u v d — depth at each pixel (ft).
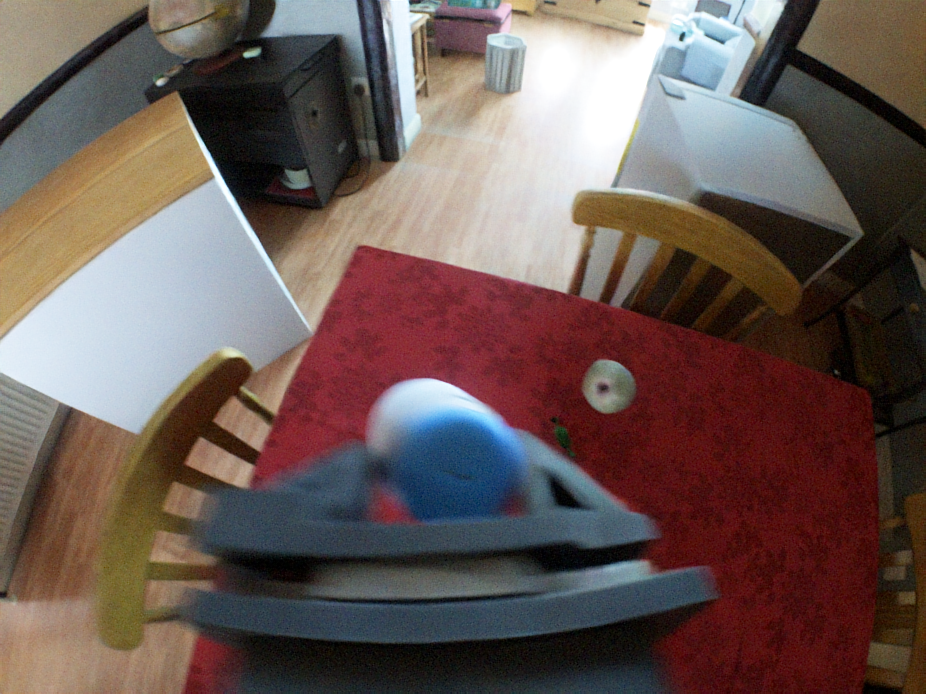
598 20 9.417
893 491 3.368
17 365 2.047
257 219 5.547
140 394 3.337
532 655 0.180
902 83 2.215
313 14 3.934
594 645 0.179
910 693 0.899
